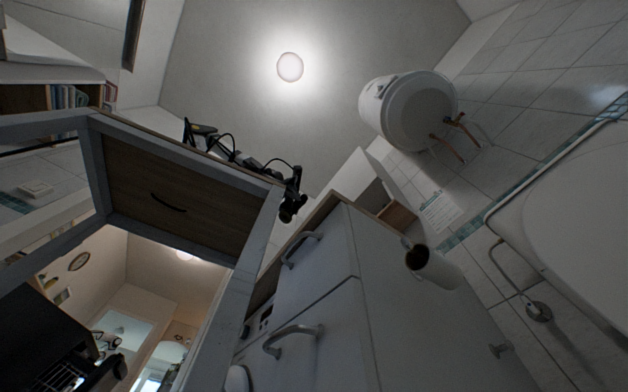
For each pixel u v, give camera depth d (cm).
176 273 336.9
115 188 41.5
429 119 91.4
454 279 27.2
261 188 38.3
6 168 70.4
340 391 17.3
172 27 143.3
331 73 170.5
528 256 41.0
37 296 81.6
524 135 66.5
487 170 74.3
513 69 84.8
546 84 66.8
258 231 28.3
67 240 34.9
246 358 52.2
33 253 30.4
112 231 241.4
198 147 59.9
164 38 142.9
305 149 211.0
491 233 61.6
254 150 211.3
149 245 297.4
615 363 28.9
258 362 44.5
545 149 57.8
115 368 87.0
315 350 23.9
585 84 54.6
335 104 185.7
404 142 101.1
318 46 158.5
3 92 71.1
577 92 55.9
